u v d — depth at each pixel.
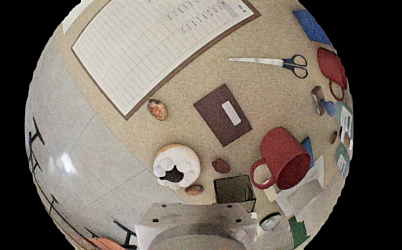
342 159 0.252
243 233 0.083
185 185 0.279
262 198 0.373
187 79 0.258
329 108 0.194
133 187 1.370
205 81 0.259
